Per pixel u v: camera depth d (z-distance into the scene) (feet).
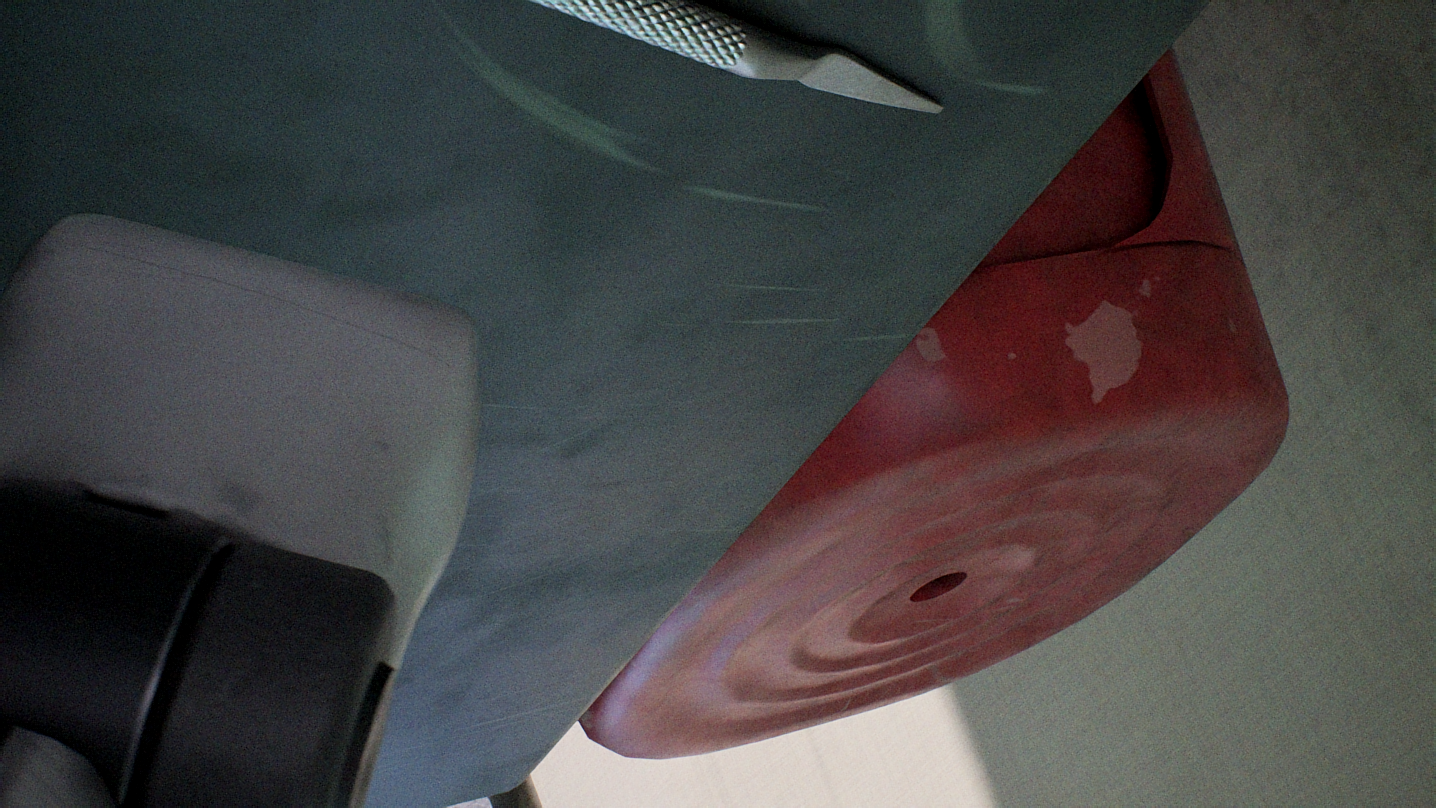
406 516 0.249
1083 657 3.901
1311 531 3.320
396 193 0.631
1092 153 2.391
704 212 0.716
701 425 0.880
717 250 0.745
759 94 0.662
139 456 0.226
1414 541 3.125
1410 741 3.201
